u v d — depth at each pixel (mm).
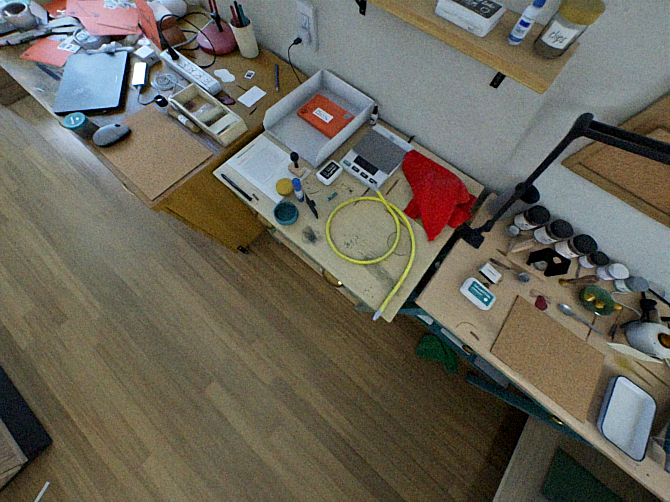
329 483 1037
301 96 783
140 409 1096
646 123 409
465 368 1224
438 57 558
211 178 775
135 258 1338
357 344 1242
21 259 1305
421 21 405
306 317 1274
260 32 901
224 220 979
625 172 479
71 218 1402
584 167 517
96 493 989
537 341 573
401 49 600
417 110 703
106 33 827
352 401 1149
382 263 626
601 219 589
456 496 1043
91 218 1408
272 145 740
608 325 598
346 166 704
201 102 782
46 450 1029
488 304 581
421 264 630
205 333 1221
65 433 1052
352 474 1052
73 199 1444
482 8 379
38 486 988
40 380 1116
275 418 1110
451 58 541
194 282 1308
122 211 1433
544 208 632
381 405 1149
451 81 579
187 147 720
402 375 1198
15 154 1534
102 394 1109
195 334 1217
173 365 1164
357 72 743
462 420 1144
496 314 594
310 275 1353
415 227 668
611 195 535
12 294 1241
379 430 1113
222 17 986
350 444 1089
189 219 815
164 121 750
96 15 857
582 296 606
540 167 386
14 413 1023
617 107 425
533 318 591
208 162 709
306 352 1214
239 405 1120
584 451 948
